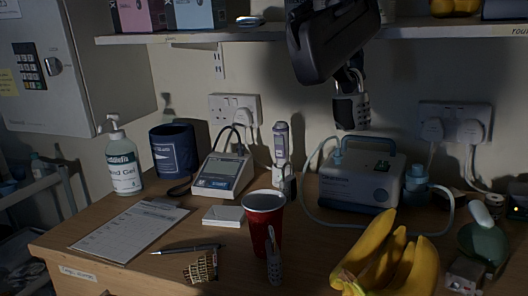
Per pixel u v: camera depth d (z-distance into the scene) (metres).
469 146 0.832
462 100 0.849
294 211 0.863
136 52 1.084
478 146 0.872
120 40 0.857
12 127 1.078
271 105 1.035
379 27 0.587
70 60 0.900
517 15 0.607
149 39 0.826
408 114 0.905
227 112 1.058
